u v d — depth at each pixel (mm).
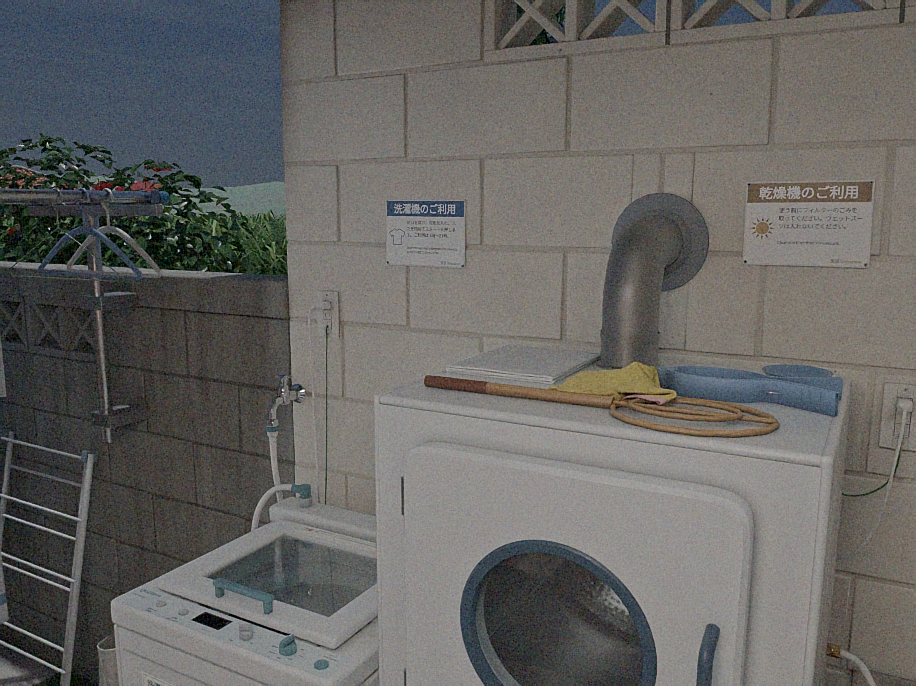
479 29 1657
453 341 1801
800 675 932
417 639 1162
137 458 2431
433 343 1828
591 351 1638
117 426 2269
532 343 1703
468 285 1760
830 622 1477
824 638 1179
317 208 1939
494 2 1637
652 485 953
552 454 1054
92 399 2501
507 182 1677
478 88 1679
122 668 1570
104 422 2258
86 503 2473
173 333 2265
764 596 940
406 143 1792
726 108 1438
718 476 948
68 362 2536
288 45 1912
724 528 911
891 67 1299
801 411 1088
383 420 1186
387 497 1204
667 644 967
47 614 2832
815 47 1351
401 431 1173
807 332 1426
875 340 1372
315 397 2034
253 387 2143
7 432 2741
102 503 2556
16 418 2735
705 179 1475
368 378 1937
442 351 1819
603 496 981
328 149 1897
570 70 1578
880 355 1371
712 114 1452
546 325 1680
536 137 1630
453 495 1092
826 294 1401
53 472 2671
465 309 1773
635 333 1355
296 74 1912
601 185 1576
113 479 2507
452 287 1782
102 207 2141
